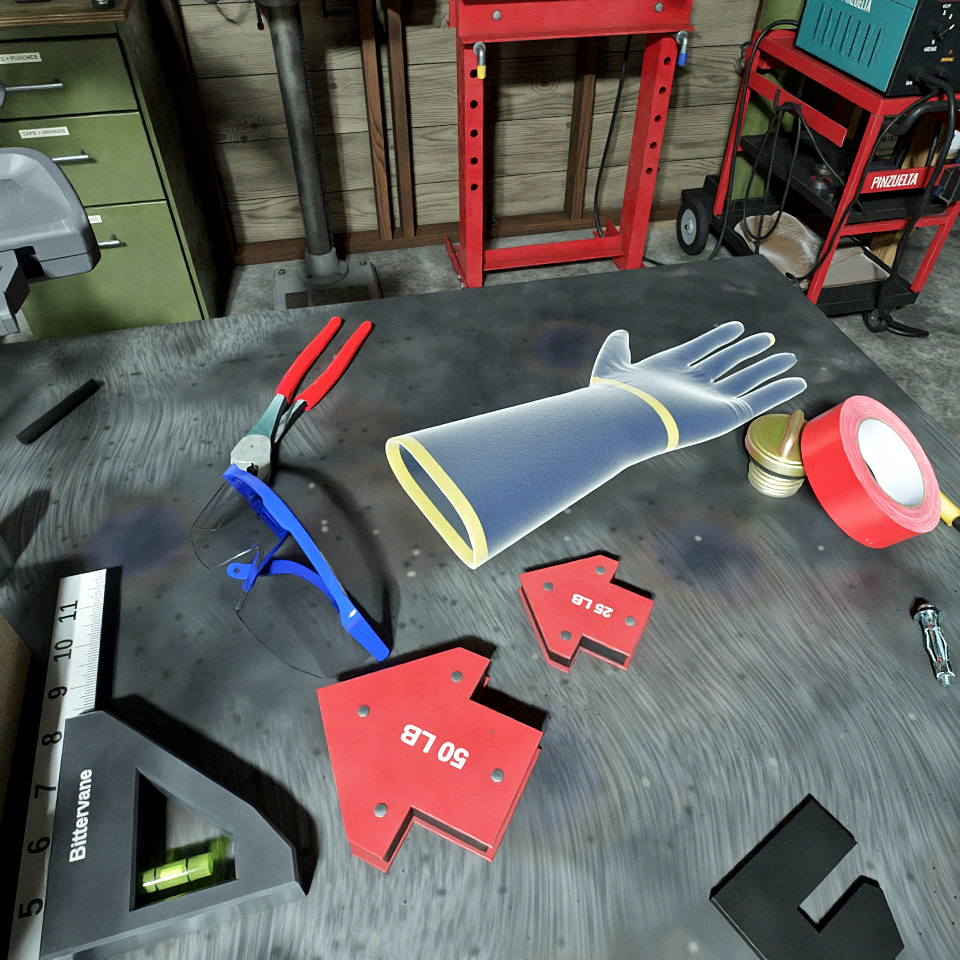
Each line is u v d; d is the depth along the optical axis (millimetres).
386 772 333
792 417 468
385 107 2325
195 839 331
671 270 699
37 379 571
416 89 2310
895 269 1878
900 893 318
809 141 2264
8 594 426
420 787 329
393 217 2582
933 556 452
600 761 359
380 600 425
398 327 626
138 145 1714
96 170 1729
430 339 613
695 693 385
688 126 2606
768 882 316
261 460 492
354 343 591
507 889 318
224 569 440
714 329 597
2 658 363
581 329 626
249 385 567
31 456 509
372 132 2283
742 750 363
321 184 2148
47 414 526
